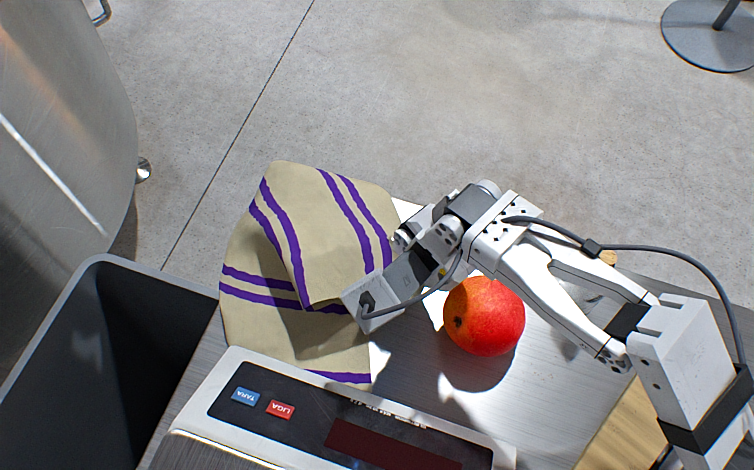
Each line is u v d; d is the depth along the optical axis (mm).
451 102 1855
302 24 1986
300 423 480
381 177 1722
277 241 573
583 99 1876
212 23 1976
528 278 404
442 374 573
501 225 416
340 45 1949
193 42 1935
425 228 459
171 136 1765
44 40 982
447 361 579
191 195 1676
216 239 1616
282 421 478
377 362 577
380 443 479
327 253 564
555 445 547
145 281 942
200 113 1807
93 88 1168
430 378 571
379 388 565
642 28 2025
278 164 684
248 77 1876
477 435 508
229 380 503
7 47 893
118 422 1148
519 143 1791
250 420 473
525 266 407
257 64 1901
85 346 973
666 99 1886
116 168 1280
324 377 529
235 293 600
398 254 538
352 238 584
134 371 1151
